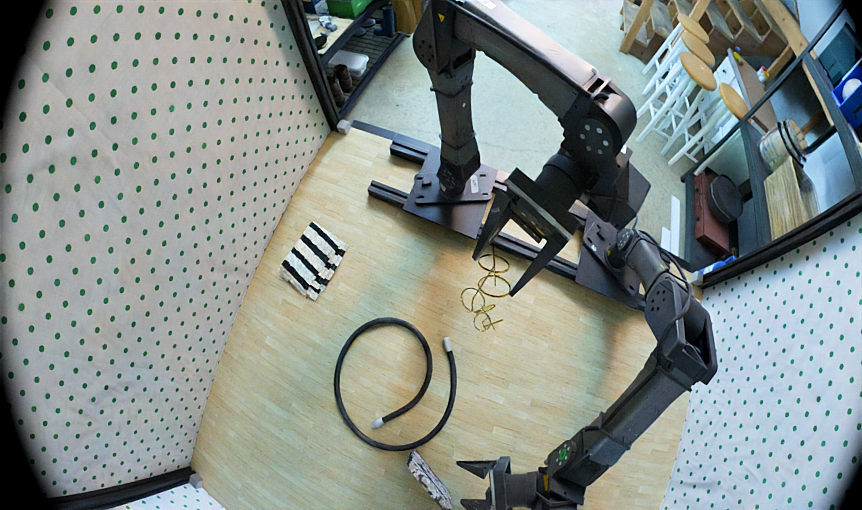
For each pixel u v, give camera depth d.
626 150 0.314
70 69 0.131
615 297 0.649
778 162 0.968
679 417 0.585
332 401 0.599
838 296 0.227
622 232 0.598
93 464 0.216
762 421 0.337
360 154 0.793
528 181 0.338
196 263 0.478
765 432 0.317
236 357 0.614
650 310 0.351
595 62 2.269
